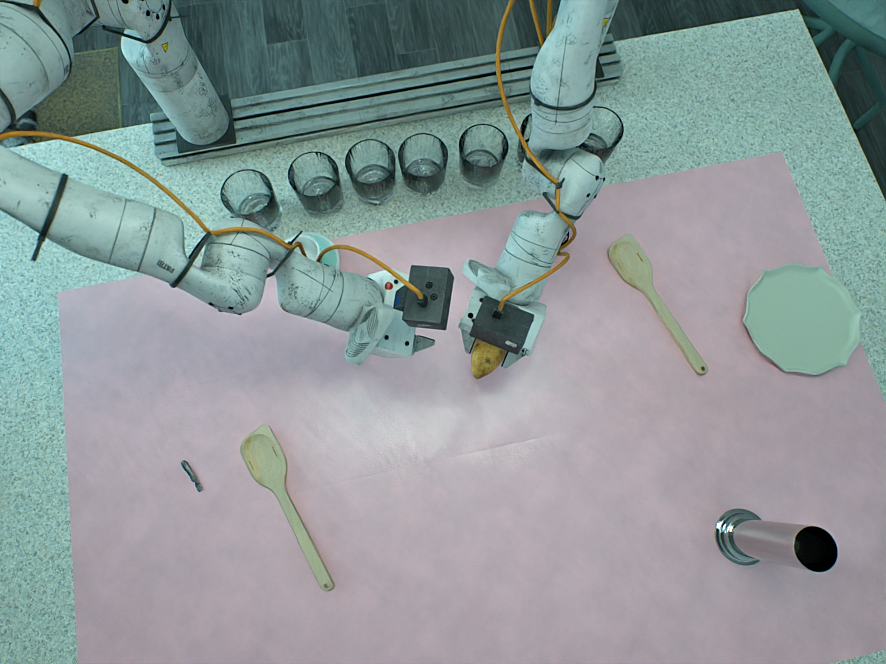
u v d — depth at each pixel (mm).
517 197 1049
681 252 1025
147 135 1070
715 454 936
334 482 915
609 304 998
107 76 2017
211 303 617
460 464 925
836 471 932
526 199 1048
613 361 973
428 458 927
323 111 1042
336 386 954
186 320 979
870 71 1726
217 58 2042
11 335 969
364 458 925
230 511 902
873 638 869
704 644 864
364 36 2076
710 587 884
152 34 772
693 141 1084
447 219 1035
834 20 1223
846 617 876
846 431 948
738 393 962
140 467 916
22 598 866
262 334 975
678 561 893
